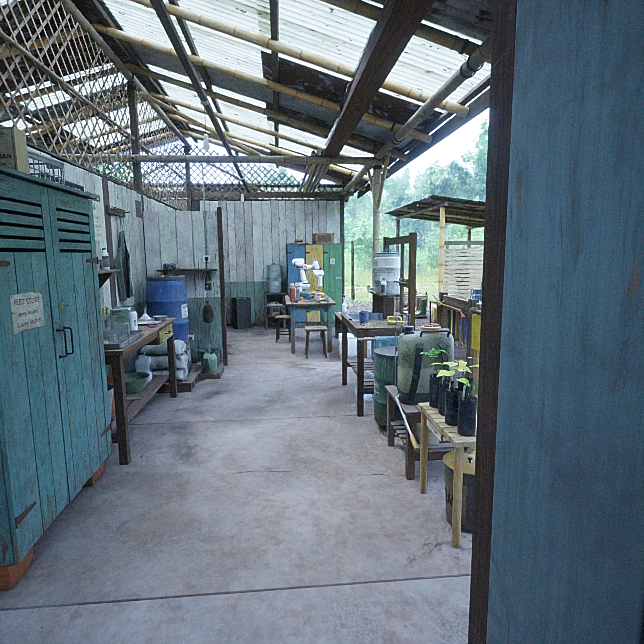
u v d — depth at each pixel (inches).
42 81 130.43
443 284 318.20
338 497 105.20
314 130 217.09
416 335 113.28
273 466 120.91
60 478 90.99
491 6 103.07
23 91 207.69
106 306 169.95
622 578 11.60
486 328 20.36
